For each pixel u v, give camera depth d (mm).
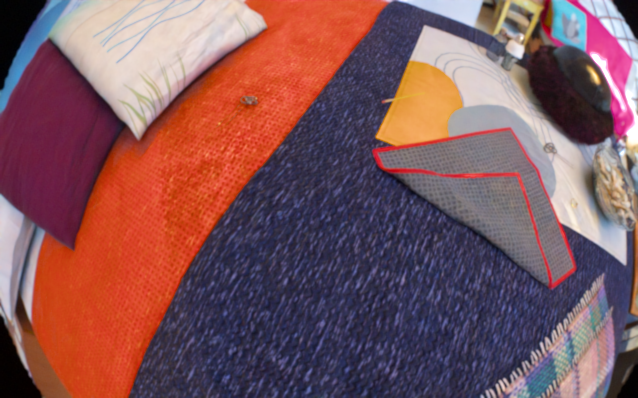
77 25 233
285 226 358
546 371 243
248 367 281
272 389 270
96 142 369
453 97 461
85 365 256
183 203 383
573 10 923
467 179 380
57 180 298
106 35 284
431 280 325
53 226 297
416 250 342
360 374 278
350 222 360
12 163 190
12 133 180
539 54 419
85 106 327
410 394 263
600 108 332
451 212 353
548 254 327
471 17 1471
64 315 289
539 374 244
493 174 383
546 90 420
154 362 270
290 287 325
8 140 171
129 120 349
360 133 422
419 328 300
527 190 372
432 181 368
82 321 294
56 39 216
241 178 399
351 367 282
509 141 416
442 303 311
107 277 332
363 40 533
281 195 374
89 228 365
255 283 326
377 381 273
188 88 498
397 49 524
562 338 261
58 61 252
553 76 389
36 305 282
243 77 501
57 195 301
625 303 260
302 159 398
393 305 313
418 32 565
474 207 355
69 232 333
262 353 289
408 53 520
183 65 403
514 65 530
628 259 301
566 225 348
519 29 1705
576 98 354
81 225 367
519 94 479
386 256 340
